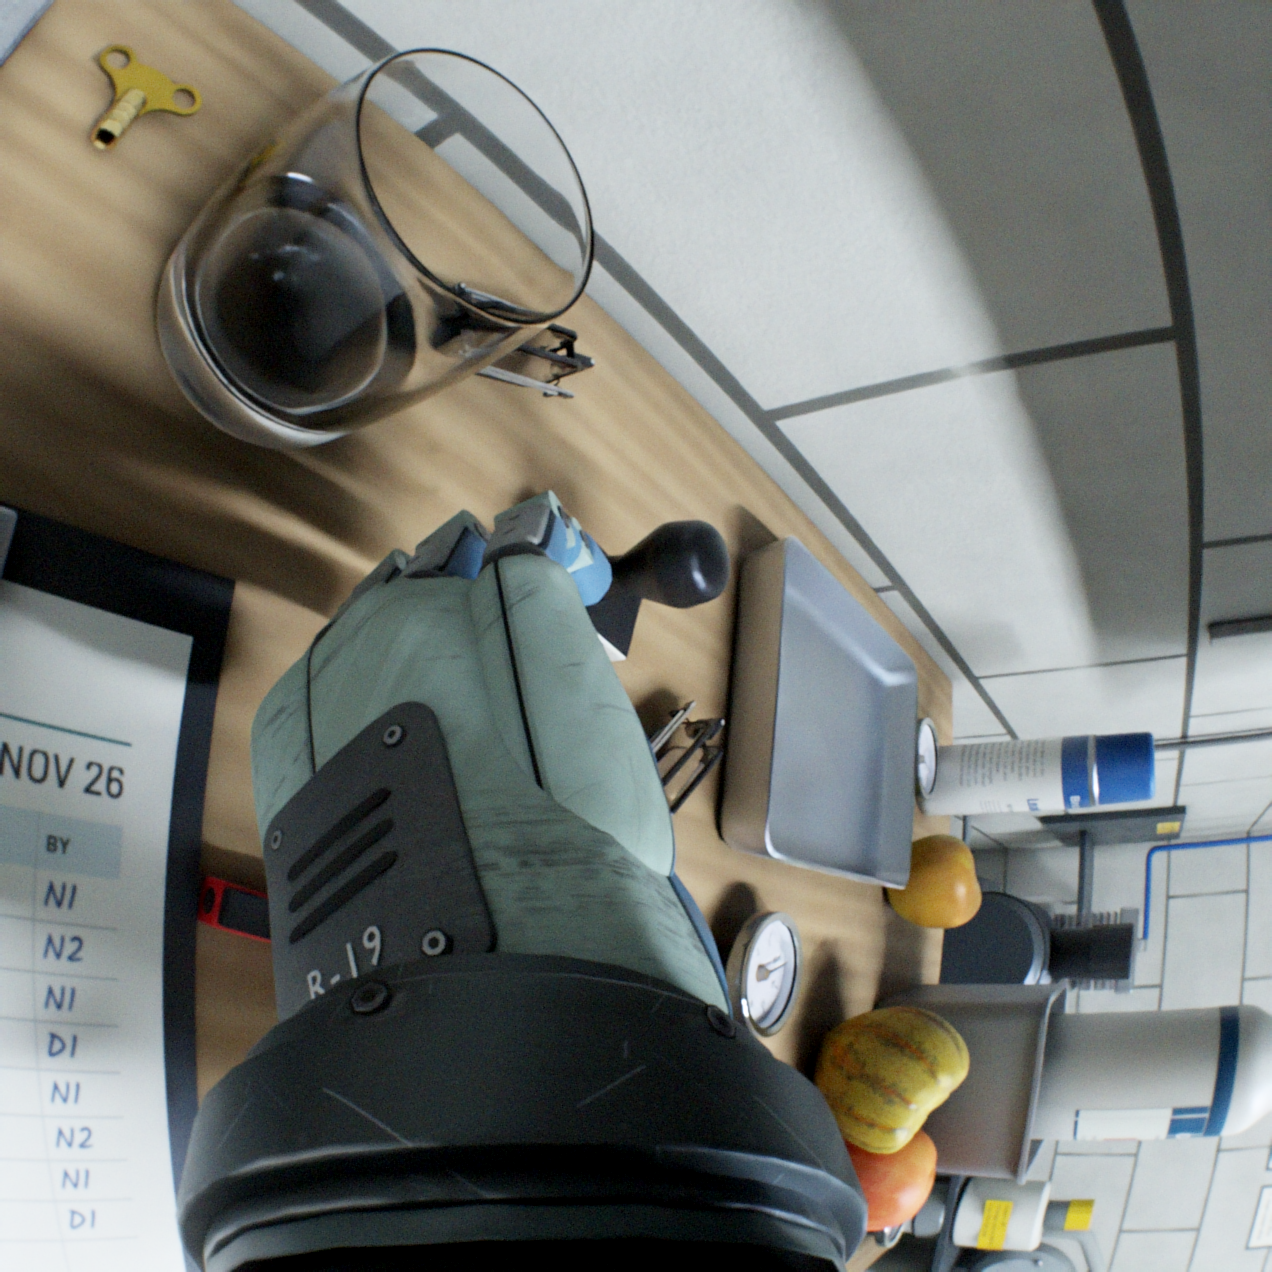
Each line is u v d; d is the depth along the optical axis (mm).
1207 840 1612
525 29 210
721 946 369
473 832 86
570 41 215
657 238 304
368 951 77
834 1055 412
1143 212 234
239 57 191
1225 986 1447
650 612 350
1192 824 1473
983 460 417
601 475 332
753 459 449
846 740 508
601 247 312
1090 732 880
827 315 333
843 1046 411
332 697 112
